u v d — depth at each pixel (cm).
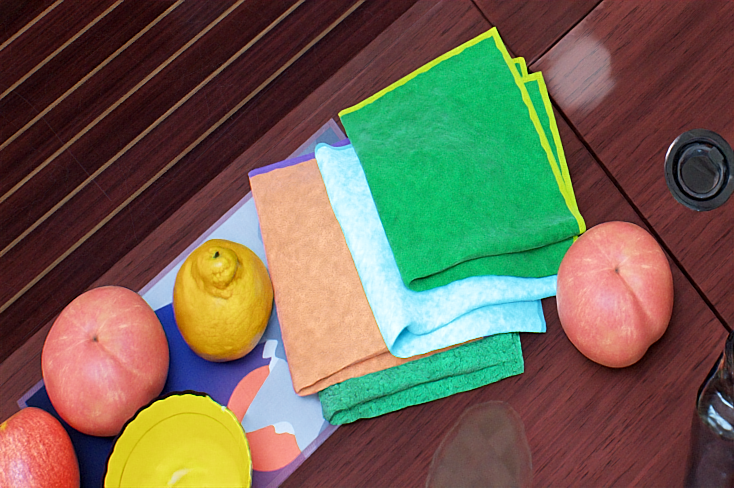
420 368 109.3
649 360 112.0
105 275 117.5
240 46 208.9
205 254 106.5
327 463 108.9
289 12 211.1
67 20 210.5
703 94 121.0
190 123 204.1
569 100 120.8
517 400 110.8
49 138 203.2
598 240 107.9
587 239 108.4
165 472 106.6
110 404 103.9
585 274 106.9
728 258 115.3
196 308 106.8
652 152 118.9
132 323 105.2
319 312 110.6
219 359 108.8
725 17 123.9
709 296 114.1
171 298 113.6
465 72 121.2
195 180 200.7
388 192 112.9
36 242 197.1
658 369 111.7
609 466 108.8
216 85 206.4
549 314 113.5
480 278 111.4
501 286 111.5
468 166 115.1
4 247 196.8
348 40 209.3
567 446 109.4
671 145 119.1
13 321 192.7
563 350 112.3
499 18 123.8
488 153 116.7
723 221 116.5
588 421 110.1
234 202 117.1
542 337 112.7
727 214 116.8
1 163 201.6
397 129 117.6
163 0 211.9
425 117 118.3
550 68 121.9
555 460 109.0
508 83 120.4
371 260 110.5
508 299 111.4
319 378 108.1
